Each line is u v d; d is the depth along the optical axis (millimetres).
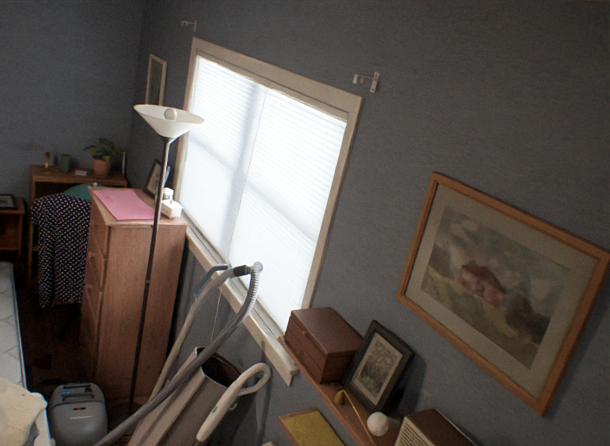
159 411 2202
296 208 2037
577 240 1042
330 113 1834
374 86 1627
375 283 1611
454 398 1343
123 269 2853
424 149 1444
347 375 1555
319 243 1853
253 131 2374
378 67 1616
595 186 1043
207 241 2894
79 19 3753
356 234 1695
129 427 2115
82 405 2733
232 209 2559
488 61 1269
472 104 1308
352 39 1731
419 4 1470
